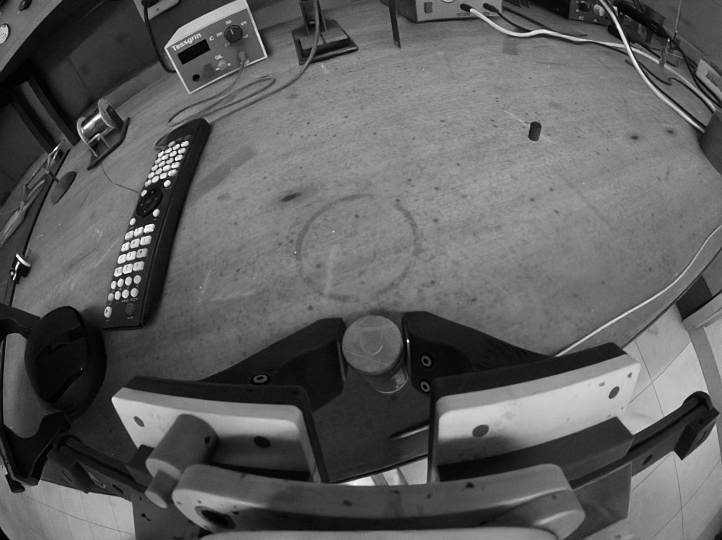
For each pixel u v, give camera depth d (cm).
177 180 22.7
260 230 20.8
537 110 23.1
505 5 38.9
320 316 17.1
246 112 29.5
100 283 21.7
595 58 28.7
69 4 17.3
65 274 23.8
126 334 18.5
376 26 37.7
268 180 23.1
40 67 27.3
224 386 5.3
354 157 22.8
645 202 17.0
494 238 17.7
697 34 25.4
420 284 17.1
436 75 27.5
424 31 34.6
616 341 13.3
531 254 16.8
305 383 9.2
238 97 32.0
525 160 20.3
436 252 17.9
